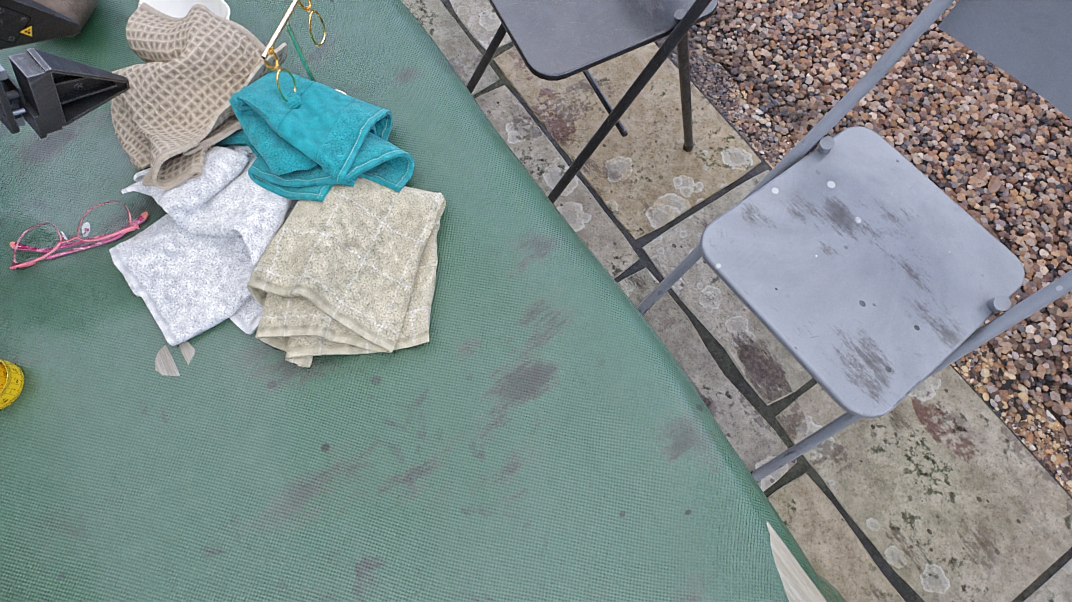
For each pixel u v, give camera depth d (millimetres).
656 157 1493
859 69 1577
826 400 1284
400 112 658
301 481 530
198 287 579
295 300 551
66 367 567
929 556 1178
